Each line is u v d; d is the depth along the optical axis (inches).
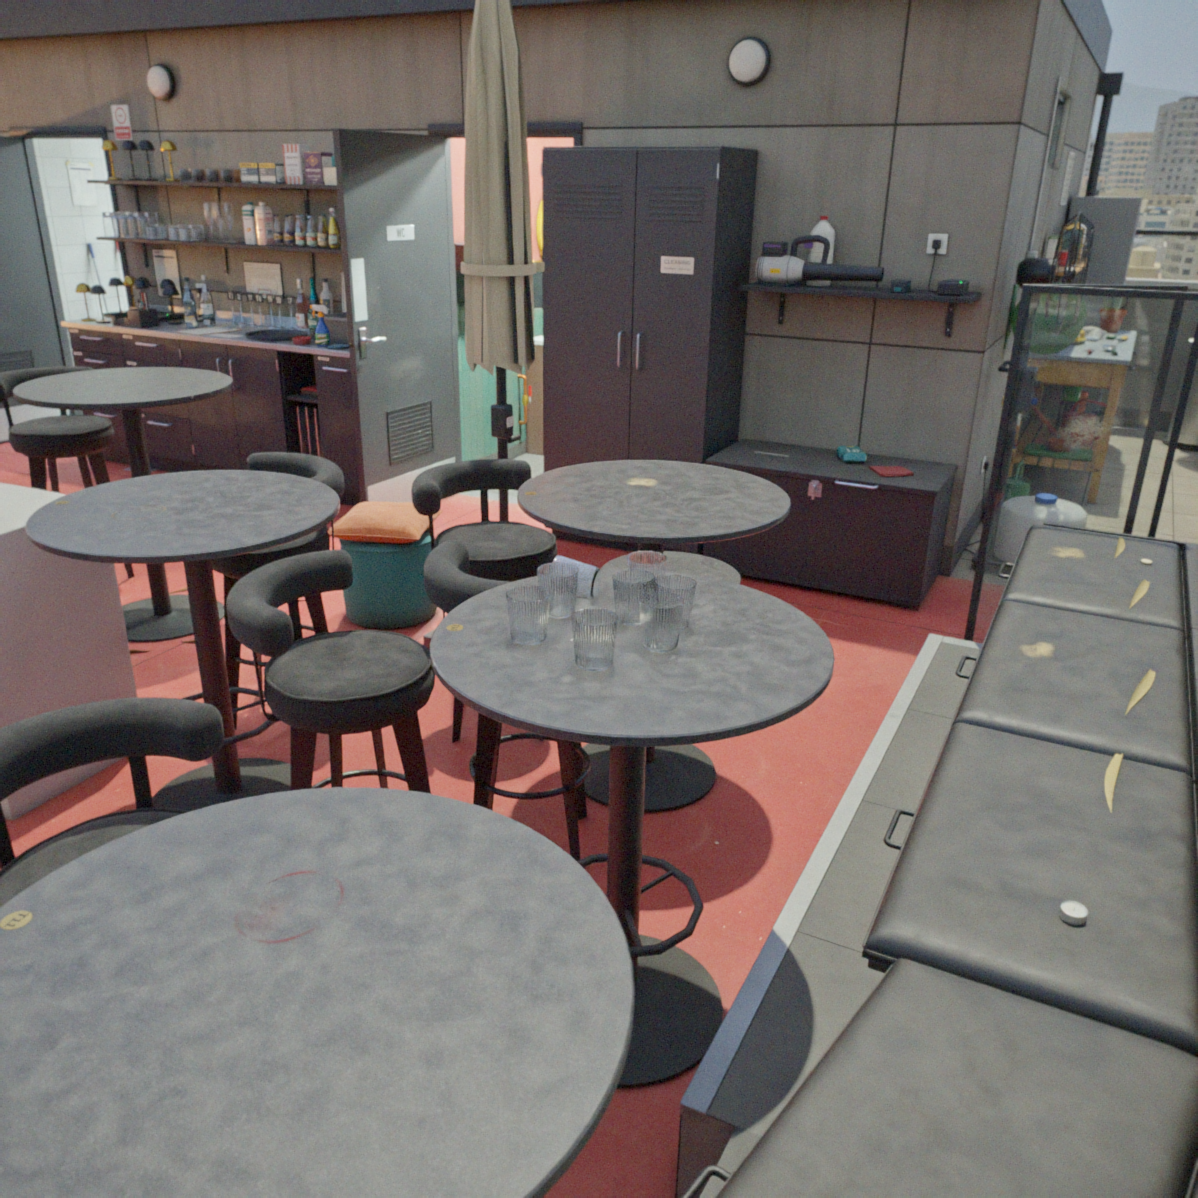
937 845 69.59
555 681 73.63
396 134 207.70
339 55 225.85
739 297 197.75
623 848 86.88
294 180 233.42
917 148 179.82
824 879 97.26
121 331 250.70
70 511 109.21
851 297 193.13
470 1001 44.77
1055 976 58.32
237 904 50.53
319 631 146.29
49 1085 40.40
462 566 107.23
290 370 235.48
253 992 45.10
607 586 91.22
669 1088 86.63
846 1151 47.29
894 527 181.41
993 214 177.81
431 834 56.15
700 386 191.82
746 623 83.94
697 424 194.62
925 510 177.93
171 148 249.02
